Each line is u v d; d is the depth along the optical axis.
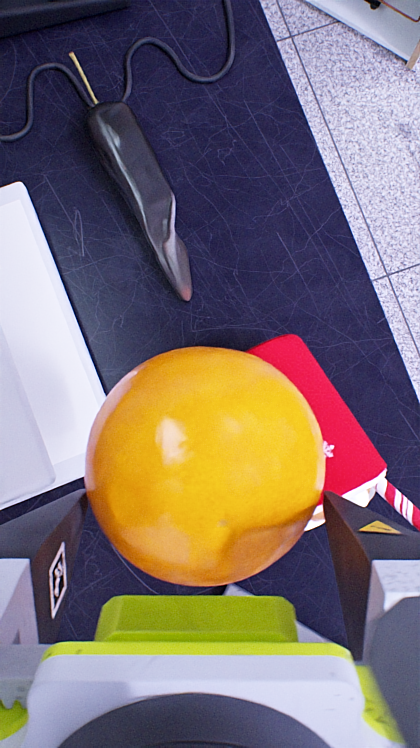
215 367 0.178
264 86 0.401
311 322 0.383
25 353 0.362
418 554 0.144
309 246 0.389
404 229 1.332
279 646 0.100
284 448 0.171
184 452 0.164
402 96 1.369
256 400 0.173
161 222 0.377
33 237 0.370
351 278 0.387
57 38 0.402
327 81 1.370
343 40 1.383
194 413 0.167
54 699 0.094
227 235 0.388
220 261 0.386
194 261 0.386
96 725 0.093
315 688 0.094
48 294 0.366
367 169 1.347
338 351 0.381
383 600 0.129
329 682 0.093
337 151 1.350
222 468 0.163
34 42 0.401
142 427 0.169
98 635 0.104
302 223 0.390
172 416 0.167
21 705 0.109
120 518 0.173
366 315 0.384
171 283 0.375
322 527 0.368
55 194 0.389
